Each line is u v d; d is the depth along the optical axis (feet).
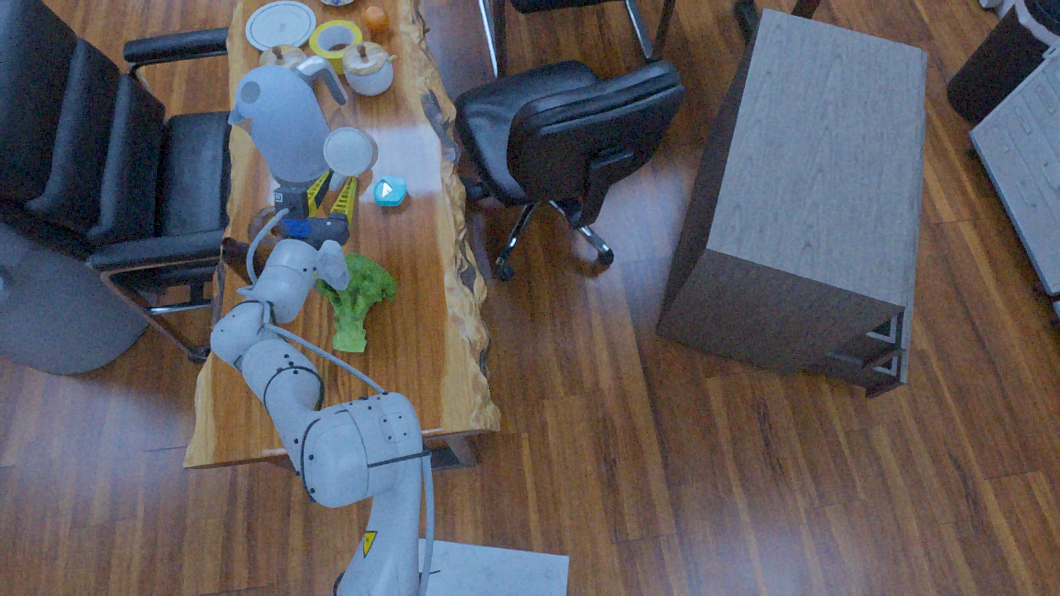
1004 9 8.237
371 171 4.178
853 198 4.624
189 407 6.016
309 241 2.971
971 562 5.523
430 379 3.598
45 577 5.372
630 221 6.932
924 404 6.120
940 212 7.039
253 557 5.476
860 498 5.747
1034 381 6.228
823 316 4.757
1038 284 6.493
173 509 5.629
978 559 5.534
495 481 5.776
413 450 1.856
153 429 5.924
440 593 5.346
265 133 3.571
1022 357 6.333
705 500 5.728
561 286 6.597
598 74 7.798
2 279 4.434
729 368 6.250
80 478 5.725
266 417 3.494
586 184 4.758
